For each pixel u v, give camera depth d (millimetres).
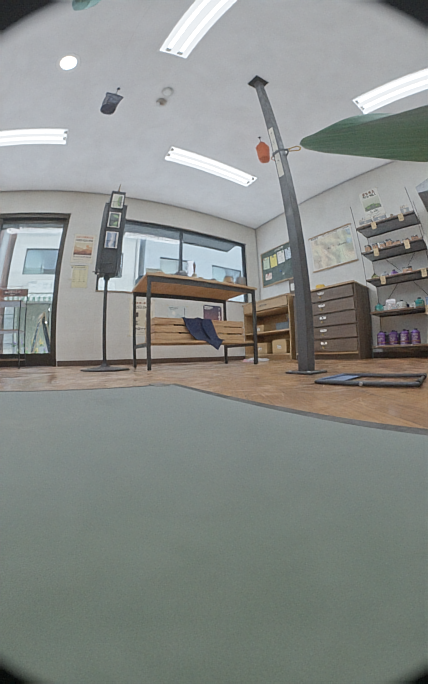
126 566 74
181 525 112
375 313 2166
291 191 1099
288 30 499
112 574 66
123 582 63
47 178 2058
